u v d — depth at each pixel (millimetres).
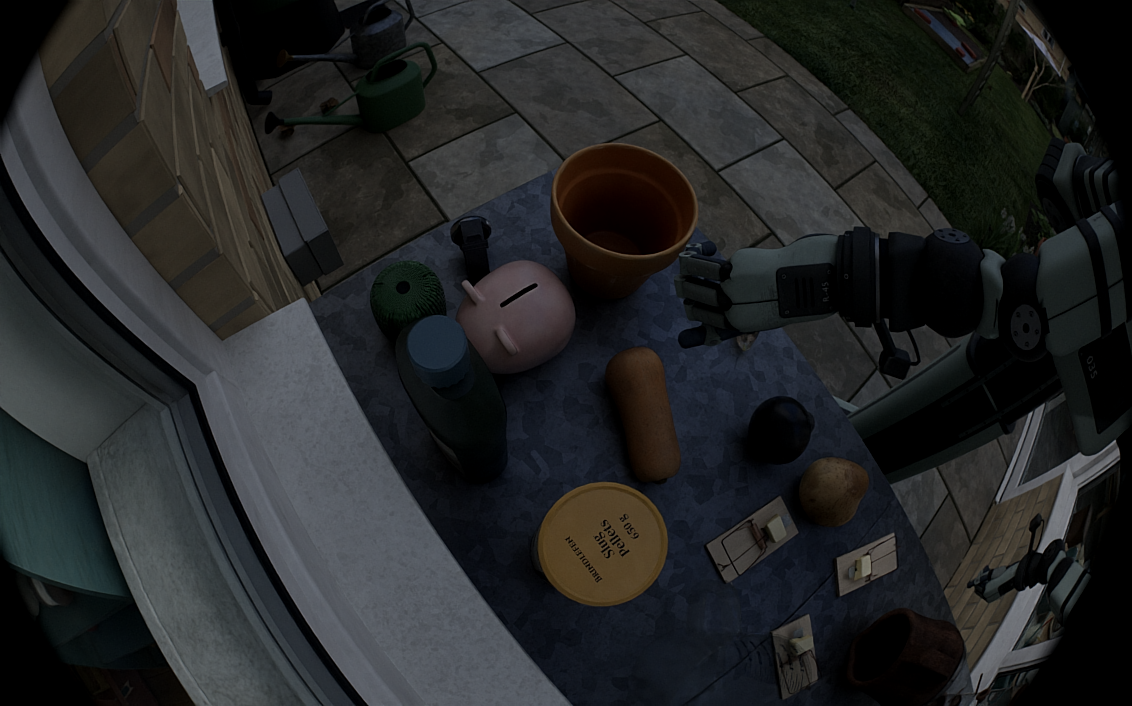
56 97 106
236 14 1593
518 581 477
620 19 2228
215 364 341
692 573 488
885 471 1003
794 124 2022
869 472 538
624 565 315
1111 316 107
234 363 389
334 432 386
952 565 1290
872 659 423
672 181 531
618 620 466
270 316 417
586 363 570
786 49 2258
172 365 286
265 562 274
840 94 2193
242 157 829
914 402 836
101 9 92
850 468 482
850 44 2497
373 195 1699
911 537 504
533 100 1923
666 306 603
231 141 711
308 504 354
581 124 1884
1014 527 1062
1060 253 152
